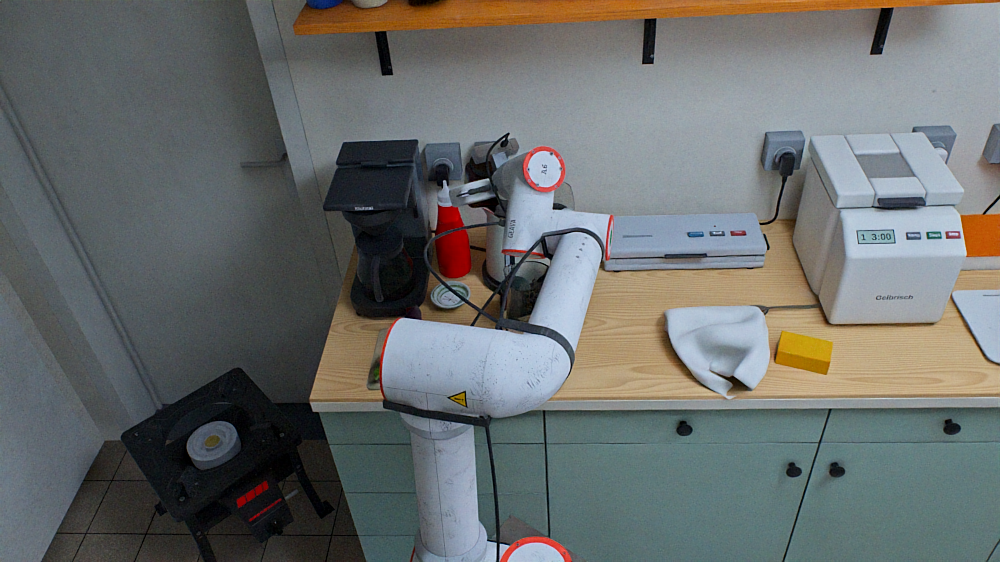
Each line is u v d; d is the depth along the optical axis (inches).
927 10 67.22
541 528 79.56
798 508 75.22
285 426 92.32
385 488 76.52
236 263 97.61
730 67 71.41
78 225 95.03
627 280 76.06
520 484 74.99
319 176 81.24
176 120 85.05
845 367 65.84
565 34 70.23
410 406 41.93
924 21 67.84
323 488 102.94
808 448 69.45
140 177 90.07
